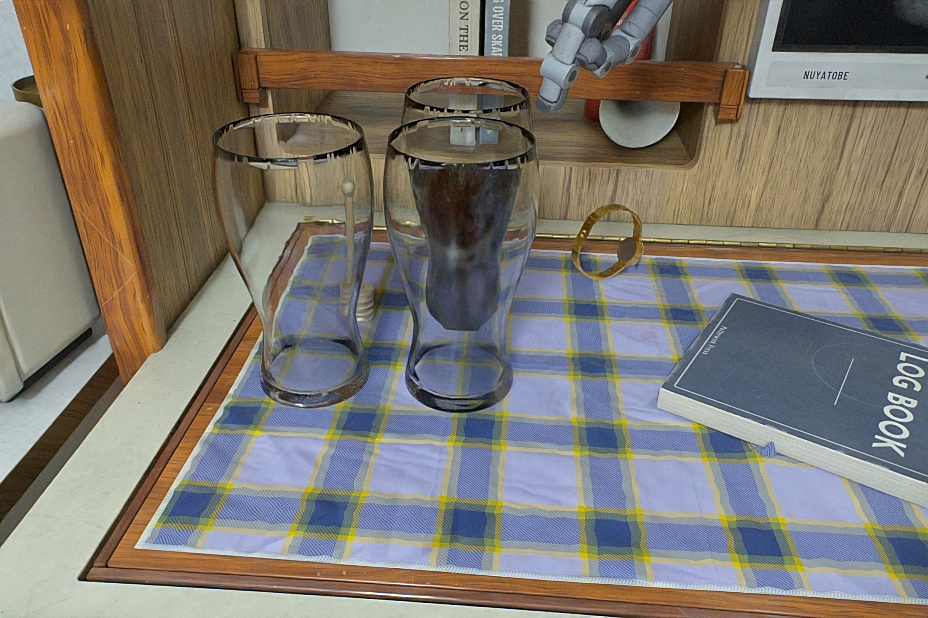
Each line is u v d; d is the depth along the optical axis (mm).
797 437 442
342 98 898
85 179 470
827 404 468
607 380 515
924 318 590
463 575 375
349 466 438
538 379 514
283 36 728
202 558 383
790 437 444
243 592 366
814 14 607
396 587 368
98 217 483
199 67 601
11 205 449
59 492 421
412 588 368
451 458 445
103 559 382
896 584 375
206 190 624
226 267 648
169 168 556
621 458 448
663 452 453
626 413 484
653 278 640
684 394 474
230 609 357
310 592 368
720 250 689
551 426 472
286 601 361
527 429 469
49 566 378
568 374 520
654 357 539
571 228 726
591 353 542
